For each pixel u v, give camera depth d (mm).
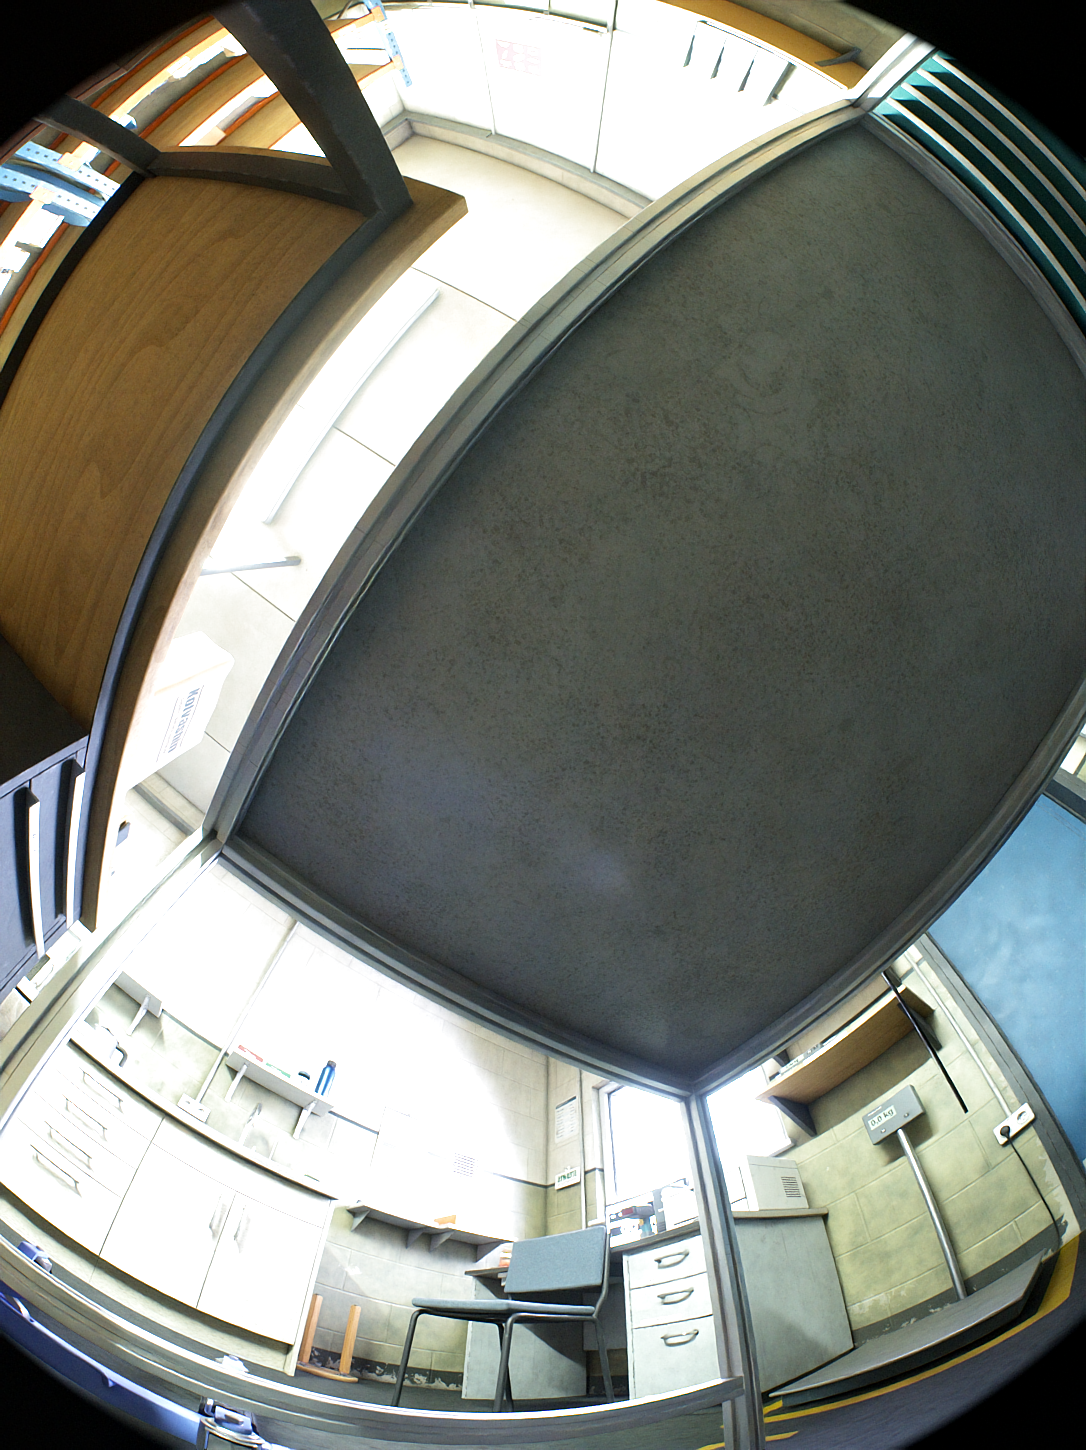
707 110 639
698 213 329
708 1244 507
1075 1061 715
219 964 2249
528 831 645
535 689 578
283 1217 1045
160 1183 850
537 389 458
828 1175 1186
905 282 346
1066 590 481
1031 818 1502
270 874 644
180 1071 1605
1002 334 339
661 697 578
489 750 606
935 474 454
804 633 543
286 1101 1874
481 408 429
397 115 1094
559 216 1661
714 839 644
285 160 251
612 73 574
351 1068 2295
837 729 585
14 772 388
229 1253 785
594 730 594
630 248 352
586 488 497
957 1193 700
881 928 710
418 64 629
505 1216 1949
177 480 418
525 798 628
